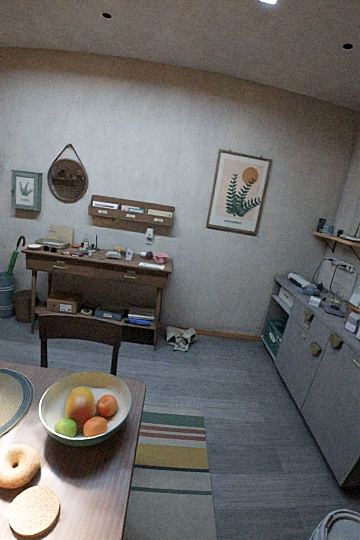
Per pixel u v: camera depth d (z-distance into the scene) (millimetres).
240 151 2199
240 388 1995
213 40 1521
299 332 1917
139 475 1223
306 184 2300
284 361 2076
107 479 549
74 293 2535
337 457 1272
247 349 2575
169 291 2565
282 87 1995
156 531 988
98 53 1885
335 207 2372
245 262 2504
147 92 2031
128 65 1960
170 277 2522
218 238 2424
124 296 2564
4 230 2321
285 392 2016
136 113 2077
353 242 1832
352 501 1183
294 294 2079
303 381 1752
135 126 2108
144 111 2075
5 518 426
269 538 1003
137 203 2290
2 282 2272
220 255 2474
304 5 1047
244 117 2115
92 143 2134
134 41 1659
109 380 786
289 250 2484
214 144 2175
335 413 1368
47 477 525
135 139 2140
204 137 2155
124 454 618
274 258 2503
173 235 2400
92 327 1163
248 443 1508
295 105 2093
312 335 1739
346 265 2109
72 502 487
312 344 1681
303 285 2206
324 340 1595
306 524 1068
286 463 1397
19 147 2112
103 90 2011
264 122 2131
